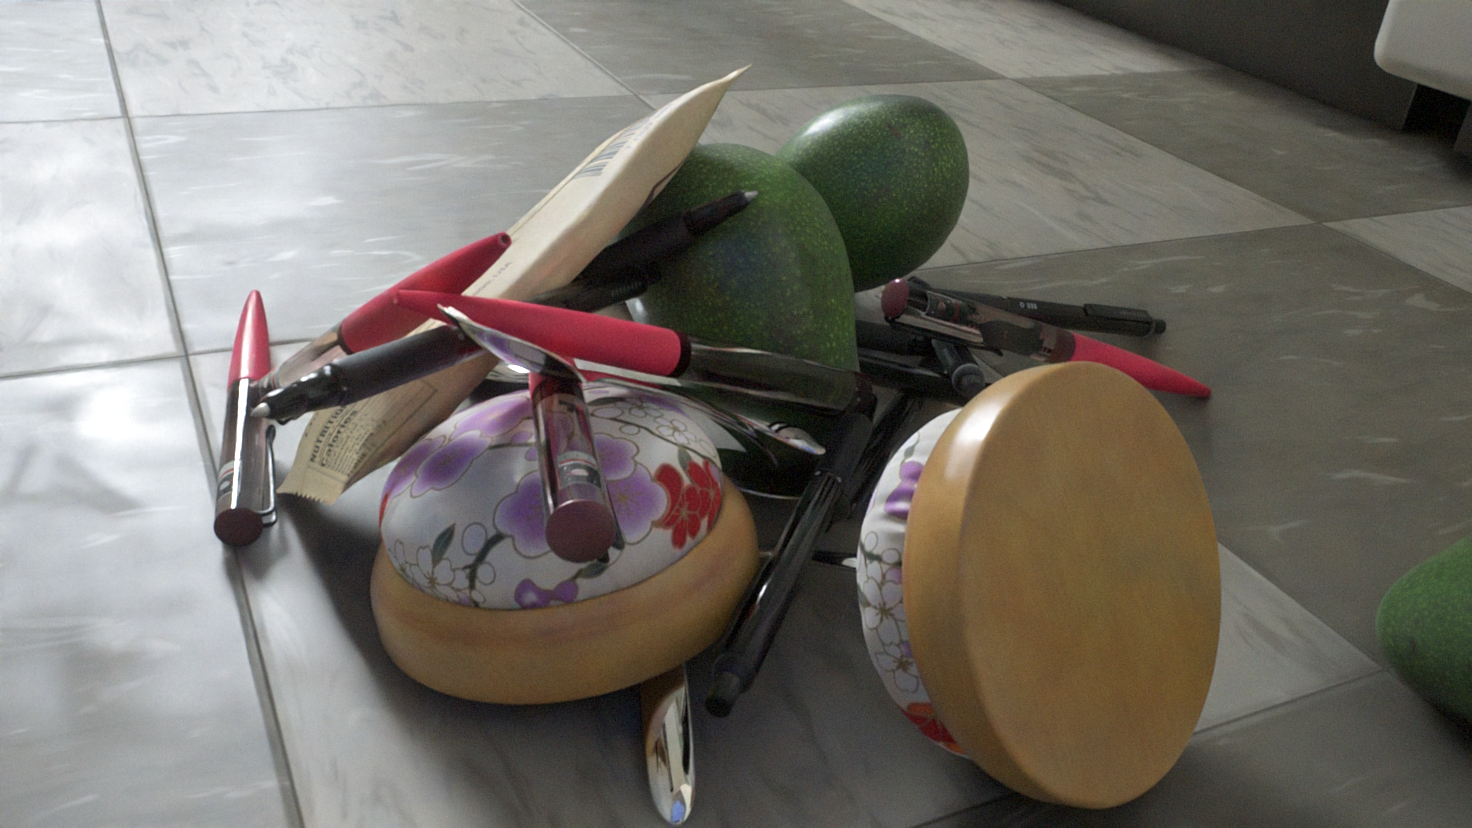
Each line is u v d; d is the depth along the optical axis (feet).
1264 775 0.927
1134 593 0.870
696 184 1.159
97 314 1.381
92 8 2.469
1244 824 0.883
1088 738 0.820
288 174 1.794
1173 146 2.316
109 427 1.189
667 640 0.883
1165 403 1.426
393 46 2.426
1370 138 2.488
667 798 0.840
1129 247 1.844
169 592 0.994
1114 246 1.842
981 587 0.765
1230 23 2.889
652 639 0.876
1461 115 2.718
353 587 1.019
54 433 1.172
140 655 0.930
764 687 0.960
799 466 1.239
